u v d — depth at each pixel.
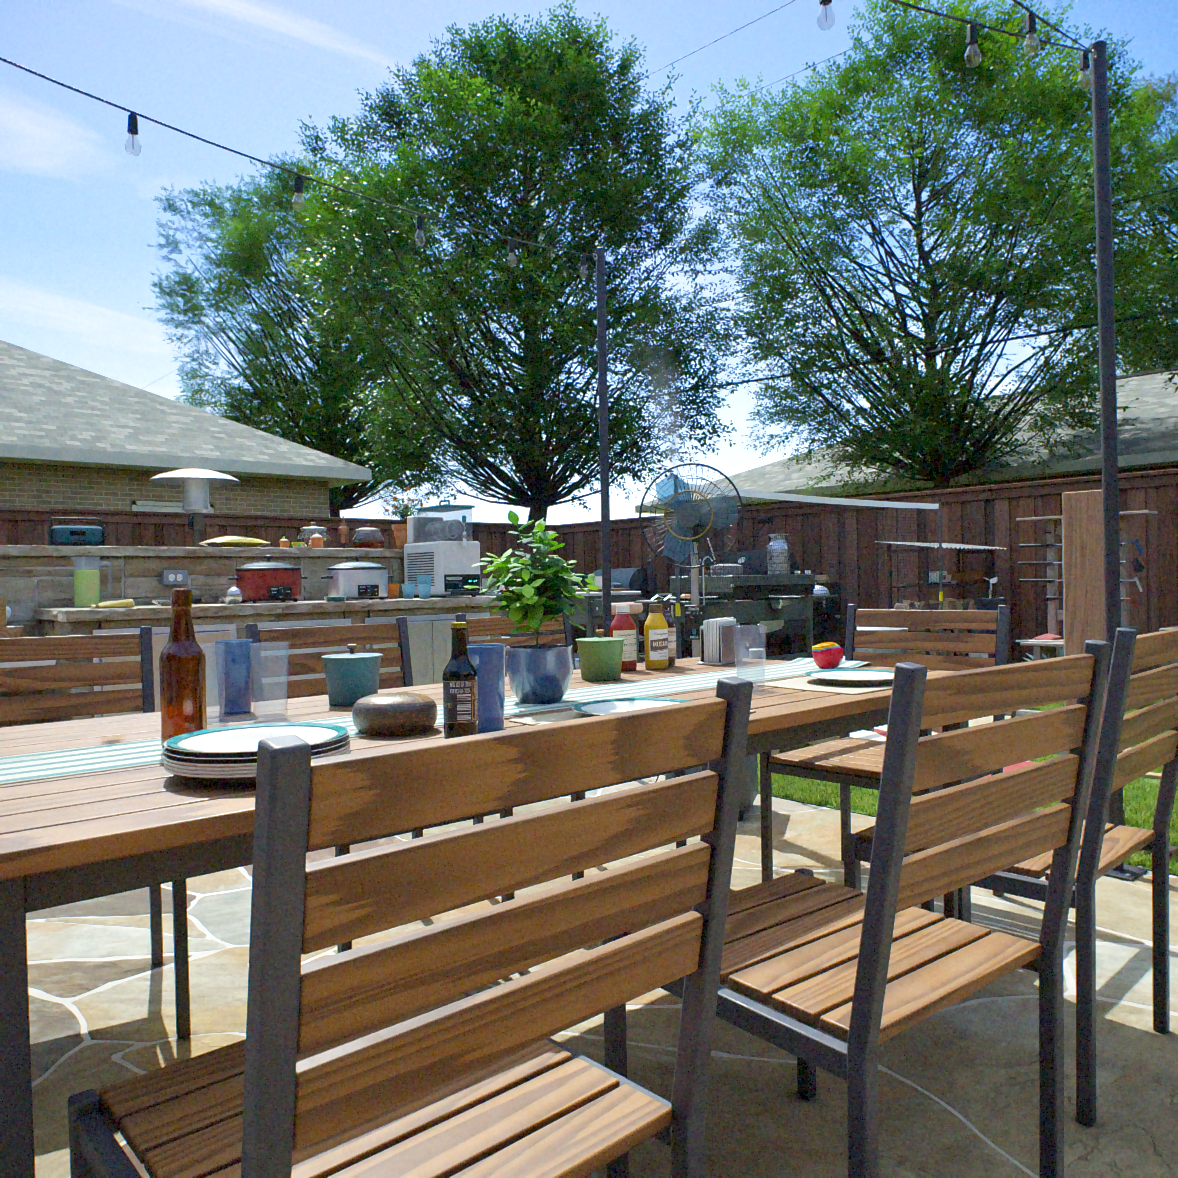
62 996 2.247
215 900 2.933
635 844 0.845
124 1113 0.975
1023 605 8.539
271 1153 0.625
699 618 3.936
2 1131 0.954
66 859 0.949
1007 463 15.087
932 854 1.119
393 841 3.584
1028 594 8.503
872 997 1.070
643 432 16.009
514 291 14.213
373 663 2.007
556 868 0.780
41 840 0.955
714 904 0.930
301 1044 0.637
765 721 1.723
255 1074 0.615
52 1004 2.202
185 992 2.032
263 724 1.407
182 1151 0.905
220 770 1.174
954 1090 1.767
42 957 2.488
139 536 9.804
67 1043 2.011
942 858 1.131
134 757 1.416
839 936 1.427
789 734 1.891
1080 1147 1.576
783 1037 1.180
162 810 1.079
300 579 4.824
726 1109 1.723
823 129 13.798
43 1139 1.653
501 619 3.187
